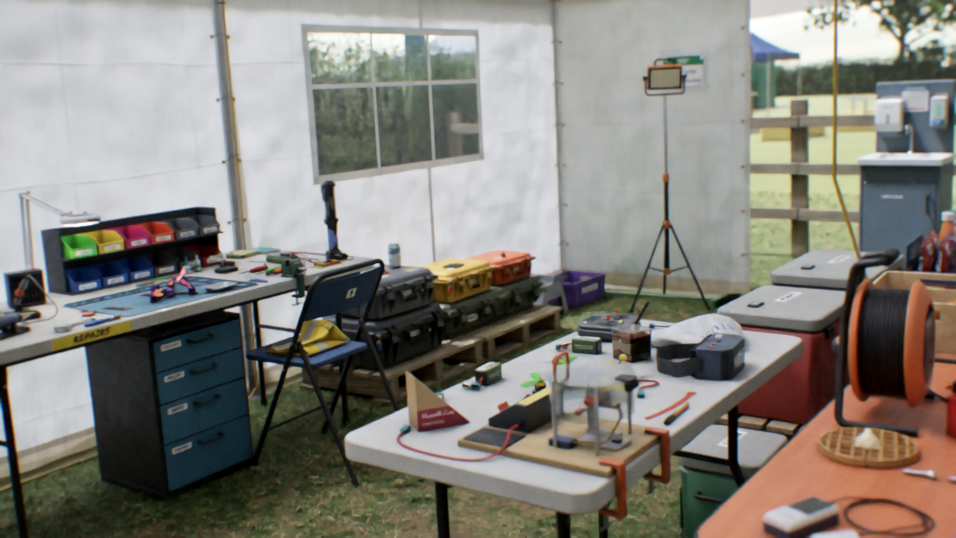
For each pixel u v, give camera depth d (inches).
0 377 121.18
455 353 197.93
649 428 77.63
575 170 277.14
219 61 180.15
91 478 153.56
